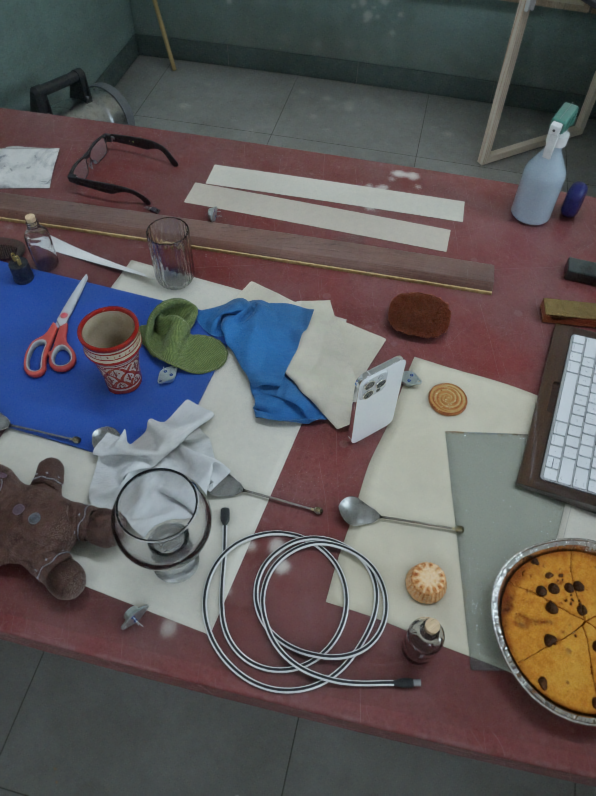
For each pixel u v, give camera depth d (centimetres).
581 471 86.8
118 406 93.6
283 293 107.8
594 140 276.1
